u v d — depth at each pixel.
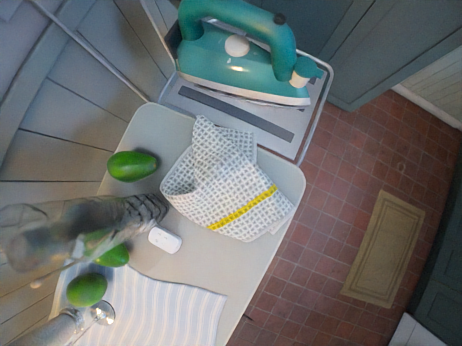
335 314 1.071
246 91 0.275
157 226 0.265
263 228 0.257
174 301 0.260
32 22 0.161
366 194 1.145
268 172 0.278
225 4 0.162
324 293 1.087
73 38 0.206
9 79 0.165
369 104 1.203
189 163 0.275
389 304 1.062
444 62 0.839
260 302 1.087
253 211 0.255
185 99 0.308
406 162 1.162
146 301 0.260
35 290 0.306
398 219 1.119
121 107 0.362
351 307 1.074
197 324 0.256
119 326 0.256
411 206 1.125
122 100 0.355
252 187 0.256
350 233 1.122
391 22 0.510
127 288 0.262
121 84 0.331
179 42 0.235
